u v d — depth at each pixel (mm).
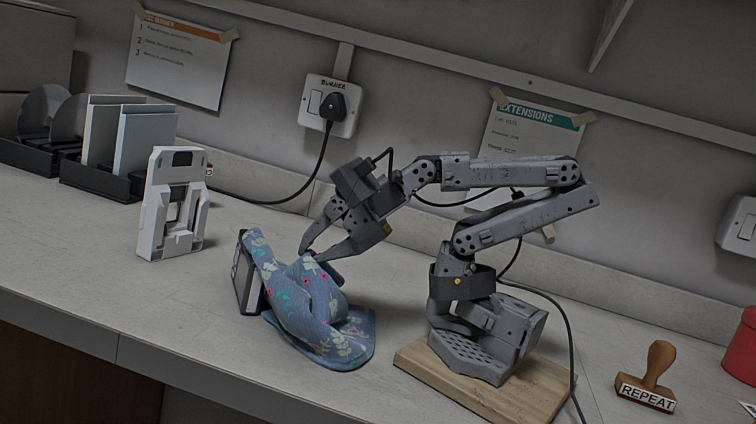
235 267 580
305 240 542
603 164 816
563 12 780
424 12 818
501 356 503
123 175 749
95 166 763
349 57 836
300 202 906
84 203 698
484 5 799
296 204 908
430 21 819
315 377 455
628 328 791
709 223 805
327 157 898
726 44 748
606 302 844
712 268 818
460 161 482
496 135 828
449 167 484
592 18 775
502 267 864
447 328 536
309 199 902
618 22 669
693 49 758
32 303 452
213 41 882
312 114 845
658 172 803
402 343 557
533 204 484
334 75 847
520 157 512
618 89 789
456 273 506
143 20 898
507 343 499
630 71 780
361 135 878
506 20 798
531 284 861
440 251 518
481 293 516
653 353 552
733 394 653
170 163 578
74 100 778
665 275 834
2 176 712
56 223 614
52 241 567
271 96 893
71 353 730
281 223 840
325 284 527
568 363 617
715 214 800
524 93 816
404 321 611
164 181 579
